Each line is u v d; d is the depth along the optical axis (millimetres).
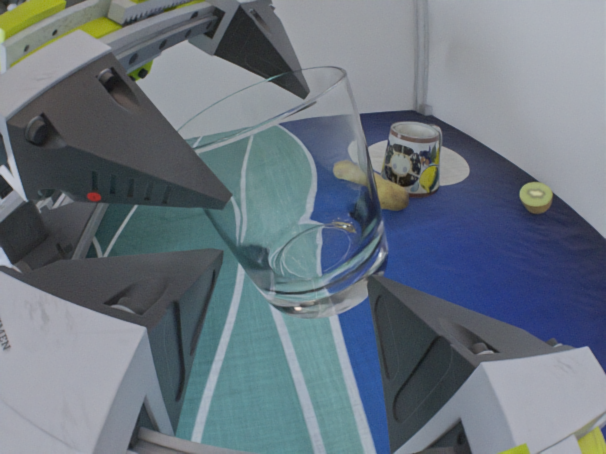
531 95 416
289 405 214
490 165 514
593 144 304
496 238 347
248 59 154
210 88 658
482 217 385
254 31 139
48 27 60
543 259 304
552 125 389
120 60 91
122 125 73
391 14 633
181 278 64
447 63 632
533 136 446
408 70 738
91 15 78
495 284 287
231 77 656
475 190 443
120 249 388
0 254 306
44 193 71
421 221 389
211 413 208
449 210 404
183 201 93
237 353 256
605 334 191
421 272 317
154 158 80
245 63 155
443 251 339
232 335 272
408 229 378
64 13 64
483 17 448
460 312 73
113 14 83
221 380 234
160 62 586
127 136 74
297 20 607
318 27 627
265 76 158
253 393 224
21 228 287
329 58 681
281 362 247
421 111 774
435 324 62
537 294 264
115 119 71
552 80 350
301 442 187
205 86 652
